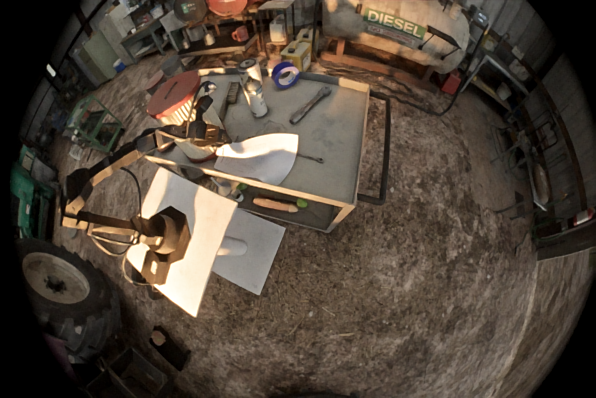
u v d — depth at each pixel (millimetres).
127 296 1180
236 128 714
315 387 1032
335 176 654
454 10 662
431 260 1328
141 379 843
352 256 1356
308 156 668
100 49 1449
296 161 670
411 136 1656
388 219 1431
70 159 1745
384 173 619
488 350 949
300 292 1284
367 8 1103
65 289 460
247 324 1203
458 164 1582
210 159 665
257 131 708
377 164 1563
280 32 1667
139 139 294
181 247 550
